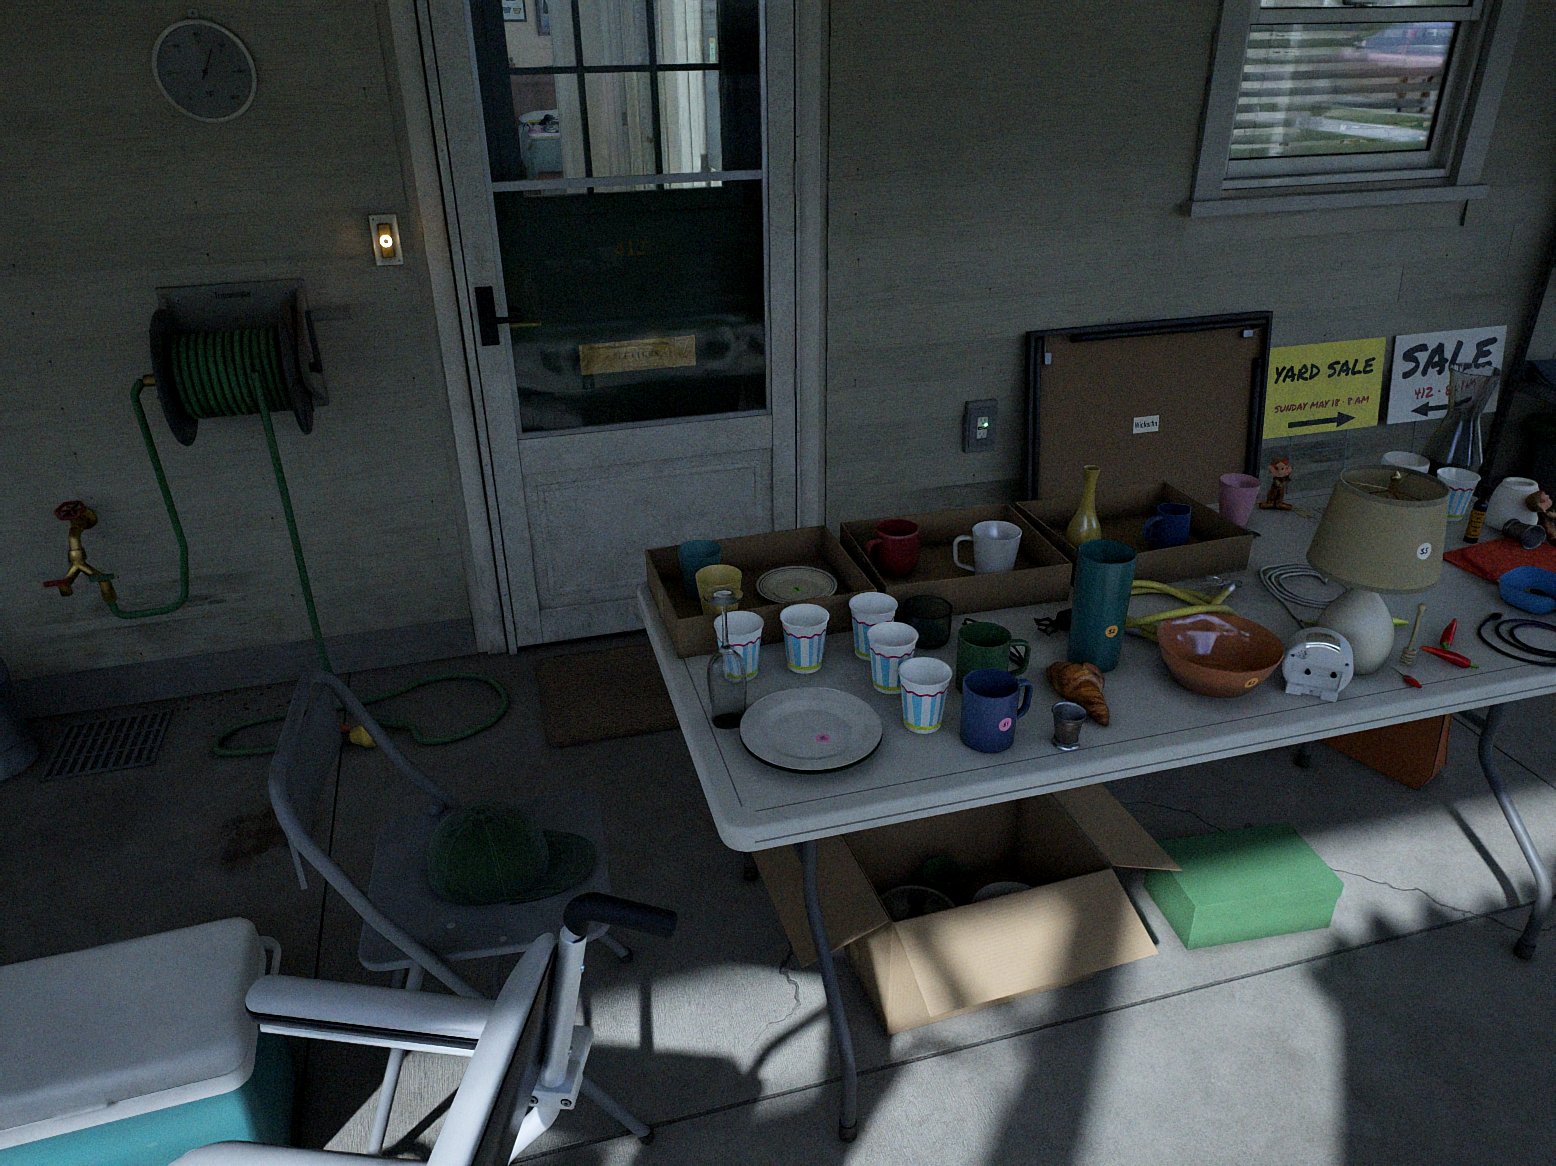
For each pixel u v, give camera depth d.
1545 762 2.803
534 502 3.129
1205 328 3.461
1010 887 2.330
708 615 1.836
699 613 1.983
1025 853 2.397
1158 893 2.357
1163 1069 2.009
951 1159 1.856
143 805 2.696
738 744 1.642
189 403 2.526
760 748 1.595
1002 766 1.590
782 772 1.582
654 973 2.217
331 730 1.810
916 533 2.069
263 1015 1.189
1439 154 3.516
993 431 3.428
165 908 2.387
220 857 2.529
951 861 2.354
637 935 2.307
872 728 1.637
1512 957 2.236
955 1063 2.023
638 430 3.109
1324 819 2.616
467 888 1.737
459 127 2.650
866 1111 1.937
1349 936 2.289
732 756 1.616
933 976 1.885
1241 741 1.660
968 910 1.975
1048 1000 2.149
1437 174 3.505
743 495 3.299
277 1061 1.876
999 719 1.587
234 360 2.520
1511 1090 1.964
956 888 2.308
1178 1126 1.907
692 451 3.181
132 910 2.383
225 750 2.861
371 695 3.118
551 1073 1.129
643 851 2.536
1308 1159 1.851
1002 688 1.645
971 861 2.432
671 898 2.402
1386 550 1.654
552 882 1.789
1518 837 2.200
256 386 2.519
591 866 1.814
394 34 2.547
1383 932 2.298
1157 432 3.549
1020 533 2.031
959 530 2.229
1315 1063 2.017
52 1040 1.645
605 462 3.124
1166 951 2.257
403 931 1.608
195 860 2.521
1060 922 1.977
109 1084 1.595
